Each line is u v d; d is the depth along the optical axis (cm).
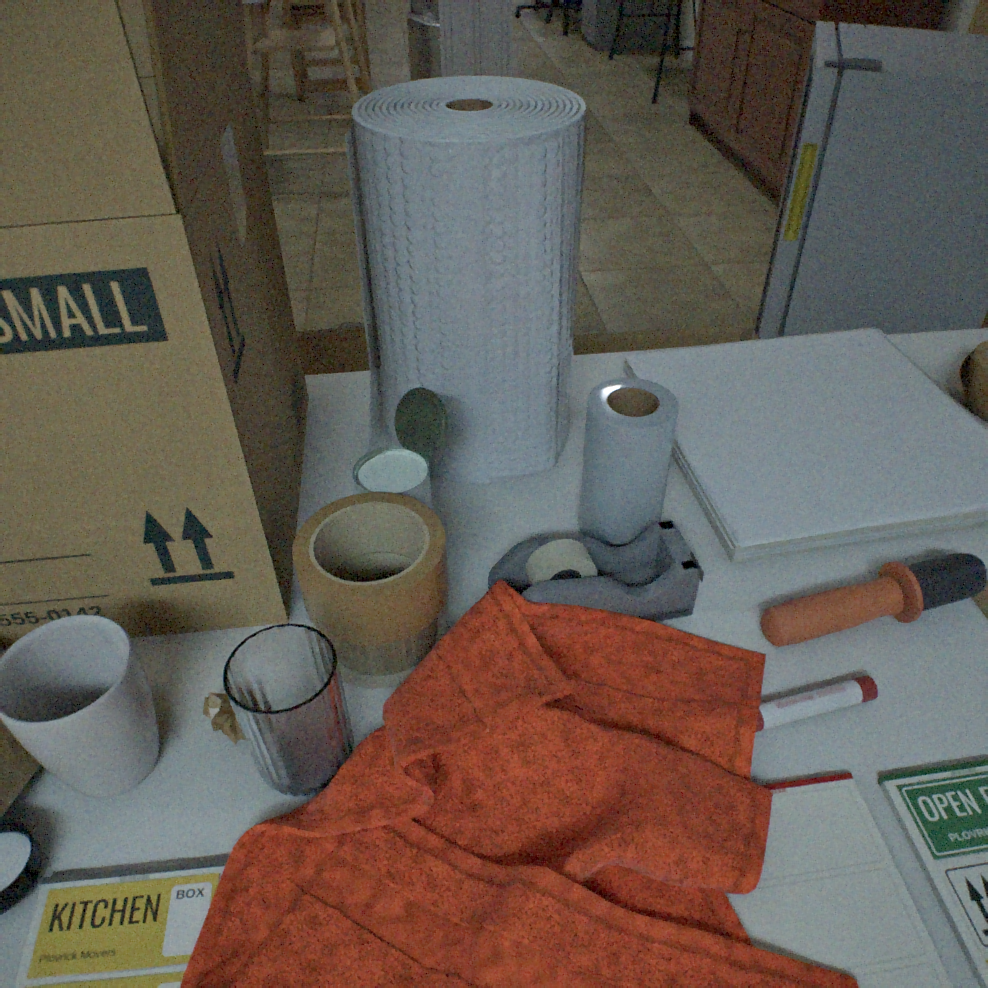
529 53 524.2
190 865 47.1
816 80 150.1
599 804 49.2
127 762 49.0
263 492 57.1
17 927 44.9
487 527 70.3
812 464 73.0
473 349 65.6
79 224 40.9
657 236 297.4
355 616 52.5
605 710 54.9
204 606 60.0
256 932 43.5
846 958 42.9
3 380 45.9
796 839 48.1
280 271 73.5
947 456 73.8
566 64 500.4
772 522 67.2
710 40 360.4
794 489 70.4
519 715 51.5
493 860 47.0
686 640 60.0
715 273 274.0
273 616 61.6
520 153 56.2
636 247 290.1
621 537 66.8
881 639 60.5
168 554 56.2
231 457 51.6
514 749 50.7
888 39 168.4
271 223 70.5
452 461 73.4
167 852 48.5
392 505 58.1
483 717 51.1
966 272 163.4
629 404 64.6
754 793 49.1
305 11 412.6
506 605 56.9
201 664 59.3
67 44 34.7
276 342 68.1
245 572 58.2
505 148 55.6
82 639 50.6
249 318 57.3
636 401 64.3
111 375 46.7
